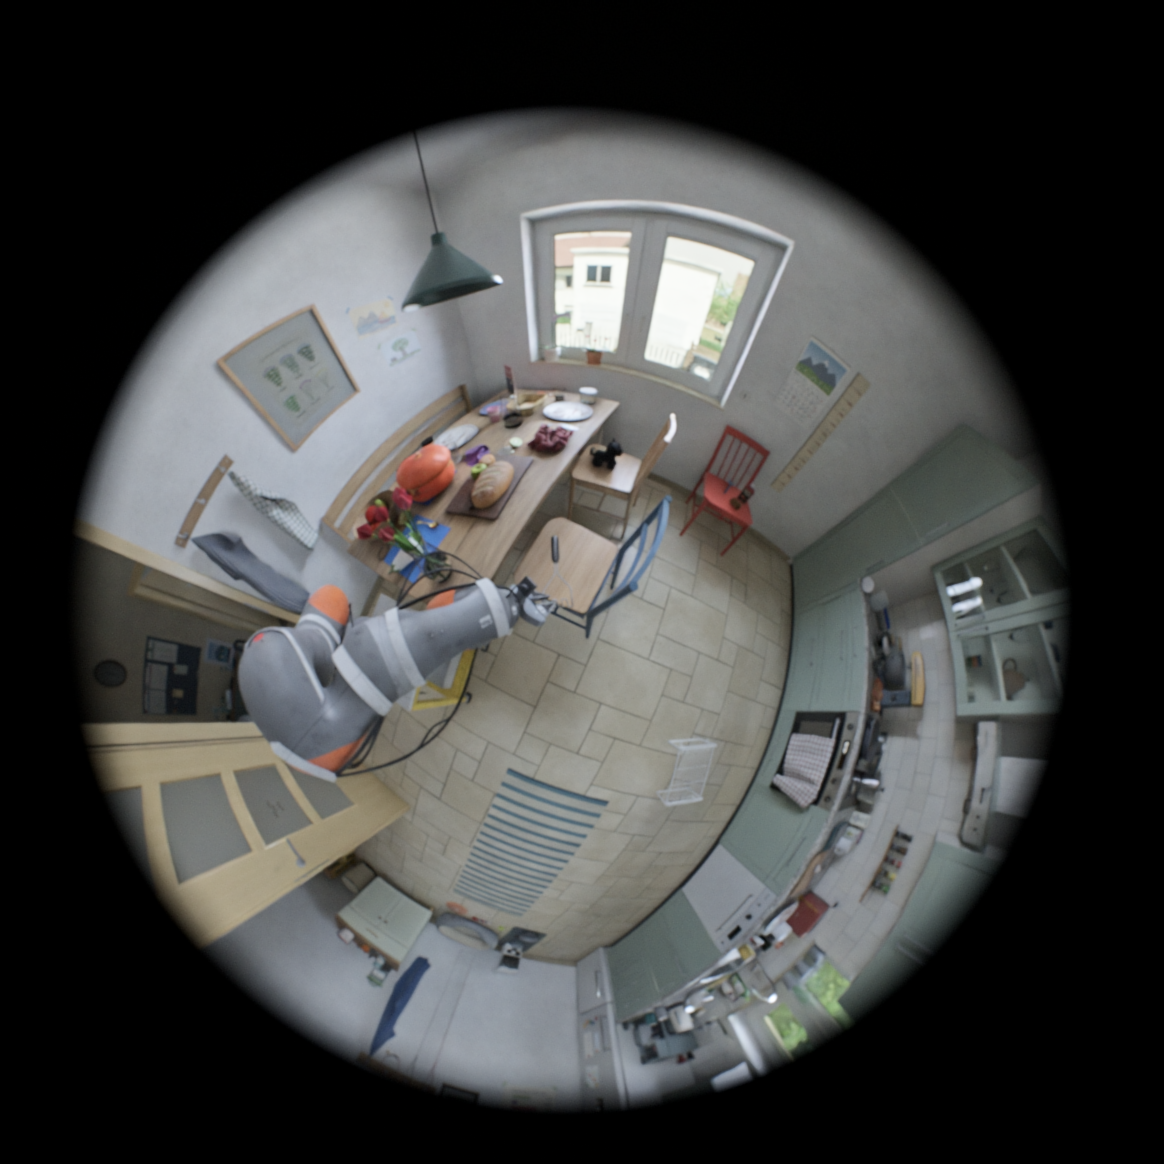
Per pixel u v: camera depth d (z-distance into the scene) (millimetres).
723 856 682
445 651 326
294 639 145
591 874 888
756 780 980
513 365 1030
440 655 321
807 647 1097
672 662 1372
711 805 1050
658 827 1027
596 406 1036
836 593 863
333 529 808
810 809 388
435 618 320
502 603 426
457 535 751
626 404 1183
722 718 1256
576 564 1038
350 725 184
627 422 1341
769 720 1221
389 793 975
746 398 660
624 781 1159
